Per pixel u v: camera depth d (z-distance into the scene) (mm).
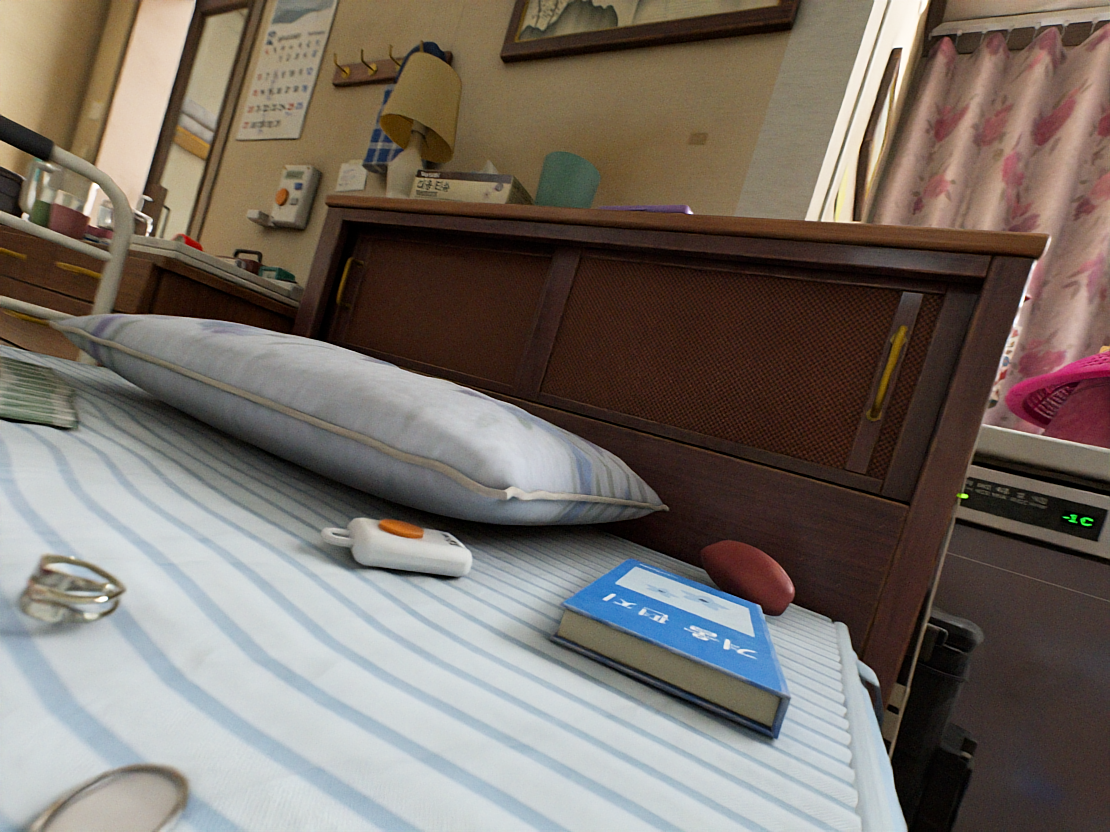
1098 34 1467
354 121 1423
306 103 1527
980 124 1600
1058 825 836
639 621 239
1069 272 1463
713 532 636
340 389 366
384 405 346
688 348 705
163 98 2264
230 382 411
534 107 1142
